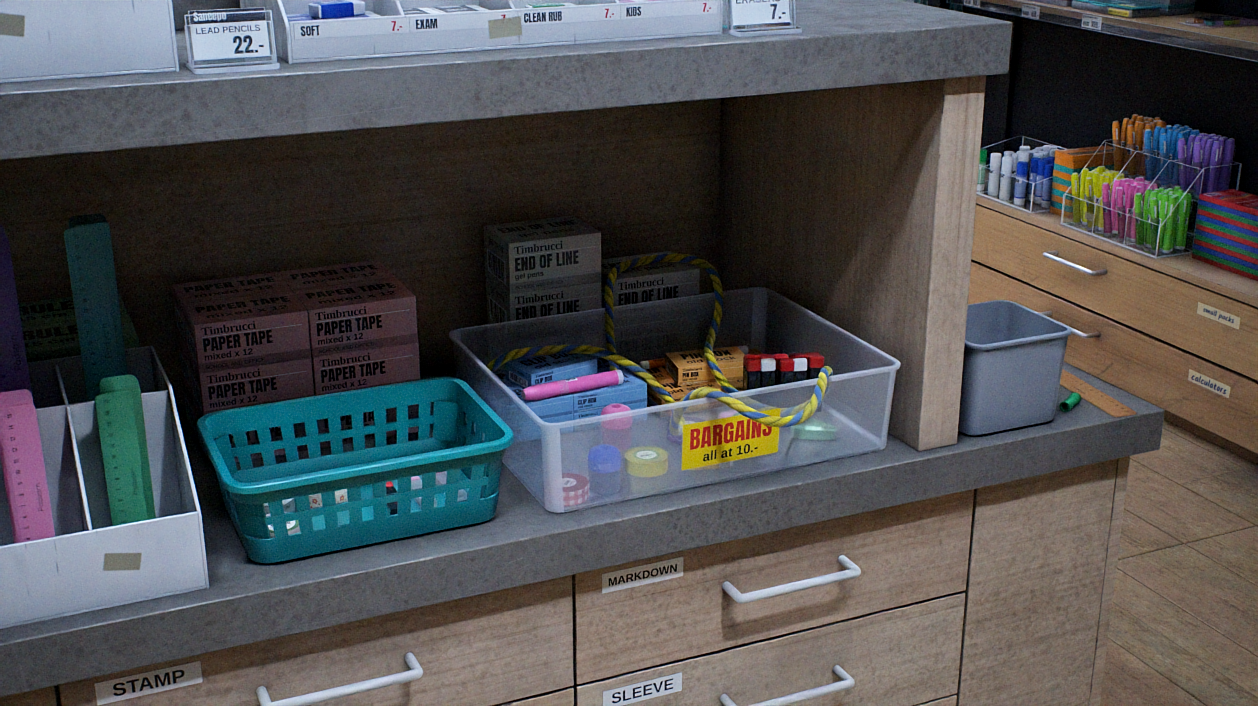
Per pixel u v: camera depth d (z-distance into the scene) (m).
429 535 1.430
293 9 1.324
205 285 1.650
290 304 1.587
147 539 1.298
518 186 1.830
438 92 1.253
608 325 1.733
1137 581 2.515
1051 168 3.453
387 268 1.794
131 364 1.484
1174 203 3.091
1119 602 2.447
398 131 1.747
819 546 1.605
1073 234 3.306
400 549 1.404
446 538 1.424
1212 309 2.964
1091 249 3.260
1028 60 3.724
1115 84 3.459
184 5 1.416
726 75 1.359
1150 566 2.561
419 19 1.272
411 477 1.524
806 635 1.637
